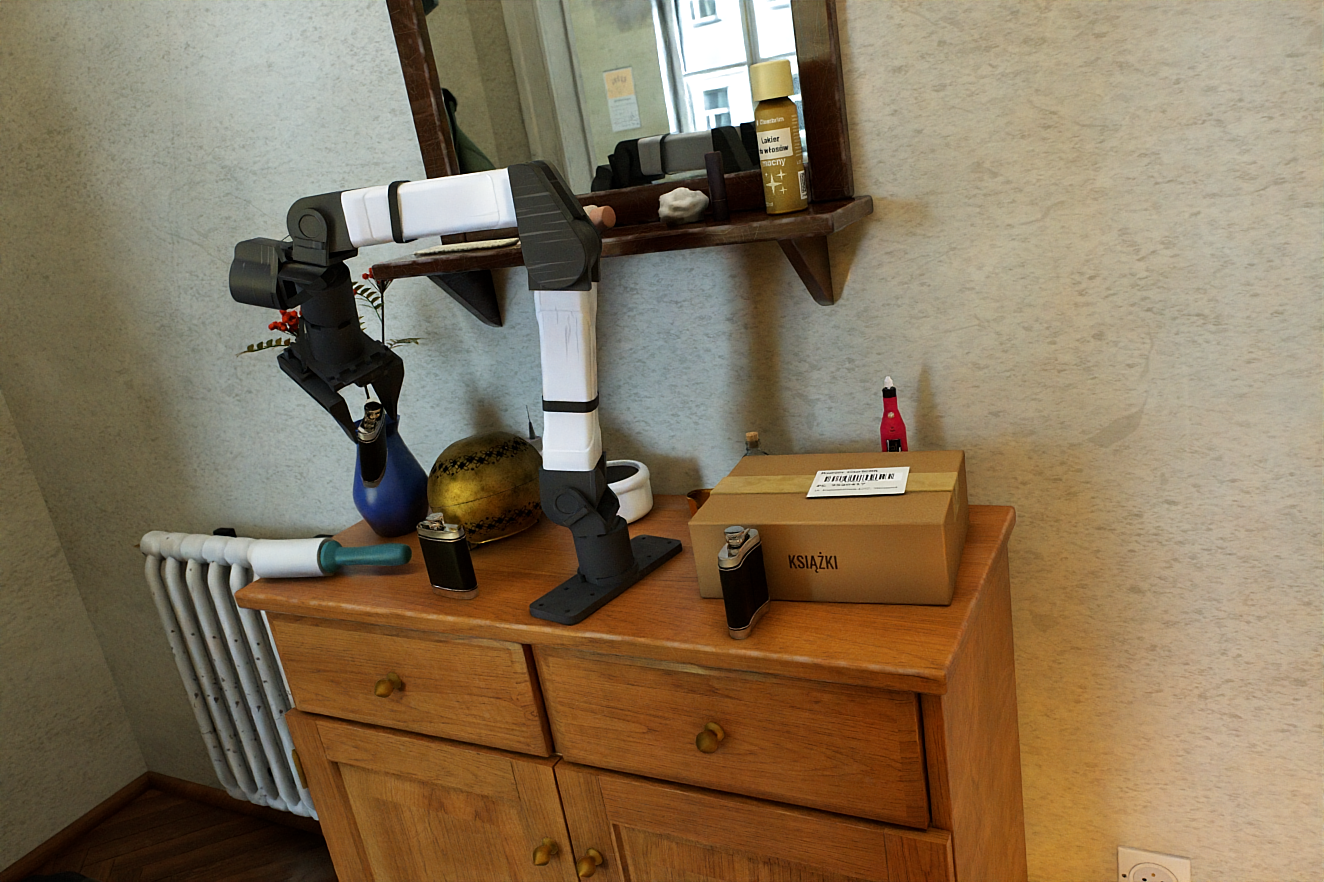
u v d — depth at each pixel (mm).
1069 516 1146
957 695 939
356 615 1178
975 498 1190
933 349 1149
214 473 1854
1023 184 1044
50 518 2180
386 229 997
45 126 1727
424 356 1512
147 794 2351
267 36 1434
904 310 1149
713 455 1338
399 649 1180
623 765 1075
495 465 1230
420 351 1513
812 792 967
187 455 1873
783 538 987
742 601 943
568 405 1039
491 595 1143
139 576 2099
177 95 1556
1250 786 1160
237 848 2100
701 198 1134
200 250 1657
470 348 1466
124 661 2253
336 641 1230
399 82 1357
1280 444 1019
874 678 876
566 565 1190
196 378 1780
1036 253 1062
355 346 1093
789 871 1023
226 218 1603
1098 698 1208
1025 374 1112
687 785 1055
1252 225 963
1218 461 1052
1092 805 1263
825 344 1208
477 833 1235
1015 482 1161
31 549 2145
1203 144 958
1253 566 1073
